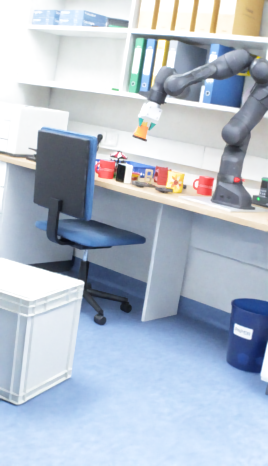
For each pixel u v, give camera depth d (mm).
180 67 3640
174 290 3886
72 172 3389
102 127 4296
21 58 4390
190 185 3906
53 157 3477
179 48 3595
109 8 4275
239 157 3170
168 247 3742
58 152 3445
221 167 3191
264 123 3588
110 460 2196
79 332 3401
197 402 2768
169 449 2332
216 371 3150
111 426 2442
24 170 4052
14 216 4080
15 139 3950
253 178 3597
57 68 4614
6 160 3918
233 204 3147
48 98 4670
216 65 3048
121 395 2728
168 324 3753
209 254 3866
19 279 2636
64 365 2766
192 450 2347
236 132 3063
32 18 4358
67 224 3685
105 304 3946
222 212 2981
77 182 3373
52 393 2643
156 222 4031
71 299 2693
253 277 3681
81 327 3481
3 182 3964
